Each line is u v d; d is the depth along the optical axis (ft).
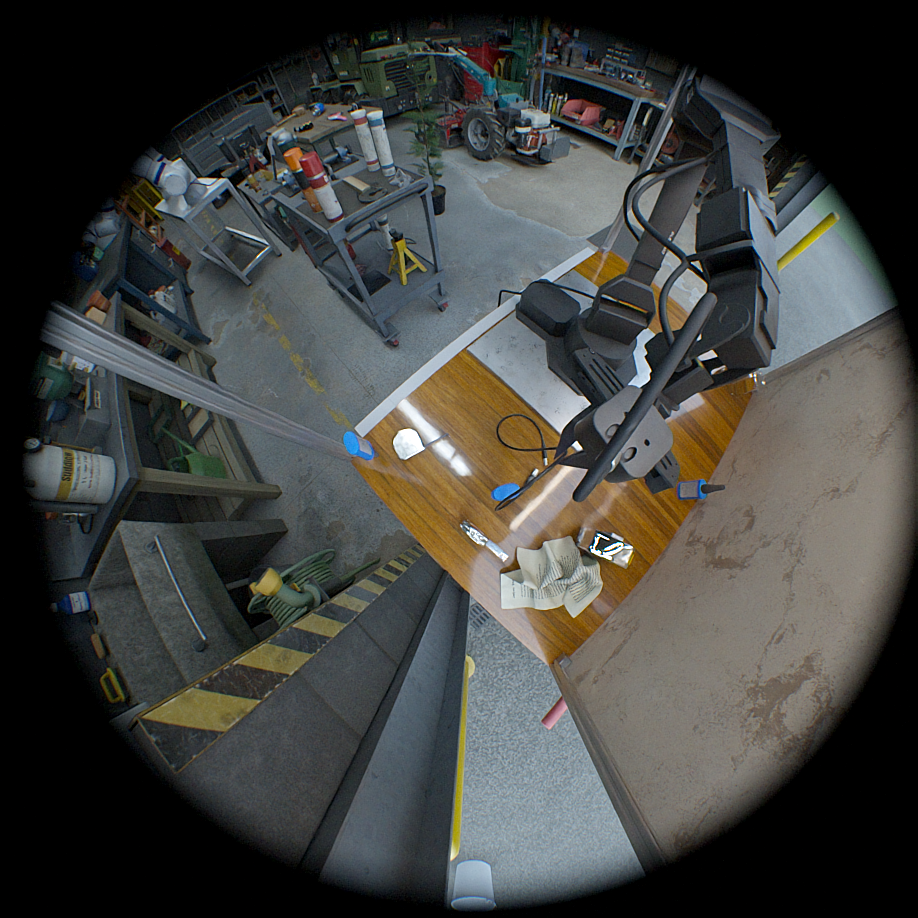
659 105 3.954
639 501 1.478
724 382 0.492
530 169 6.161
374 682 1.184
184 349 4.000
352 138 7.241
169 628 1.352
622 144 5.818
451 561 1.435
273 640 0.893
